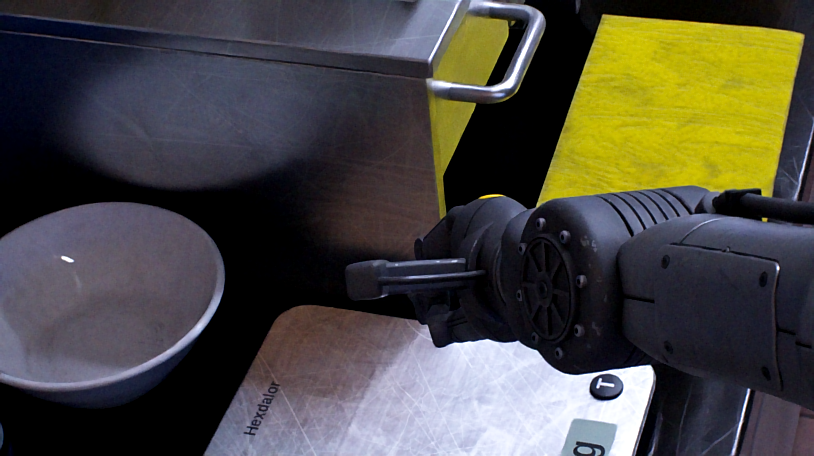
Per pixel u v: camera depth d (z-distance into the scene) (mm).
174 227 1055
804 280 502
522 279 629
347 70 963
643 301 580
